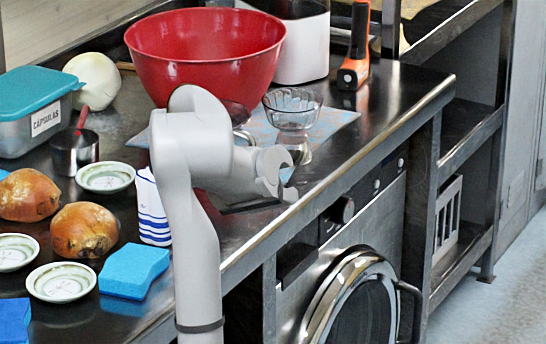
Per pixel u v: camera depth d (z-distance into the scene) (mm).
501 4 3125
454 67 3269
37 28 2252
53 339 1554
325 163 2010
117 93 2199
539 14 3327
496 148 3229
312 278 2170
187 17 2245
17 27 2202
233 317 1954
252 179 1531
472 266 3484
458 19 2734
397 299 2435
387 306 2431
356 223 2286
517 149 3423
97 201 1891
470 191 3394
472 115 3159
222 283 1724
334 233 2198
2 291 1655
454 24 2719
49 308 1619
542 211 3777
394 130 2147
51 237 1738
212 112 1137
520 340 3148
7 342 1505
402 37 2567
